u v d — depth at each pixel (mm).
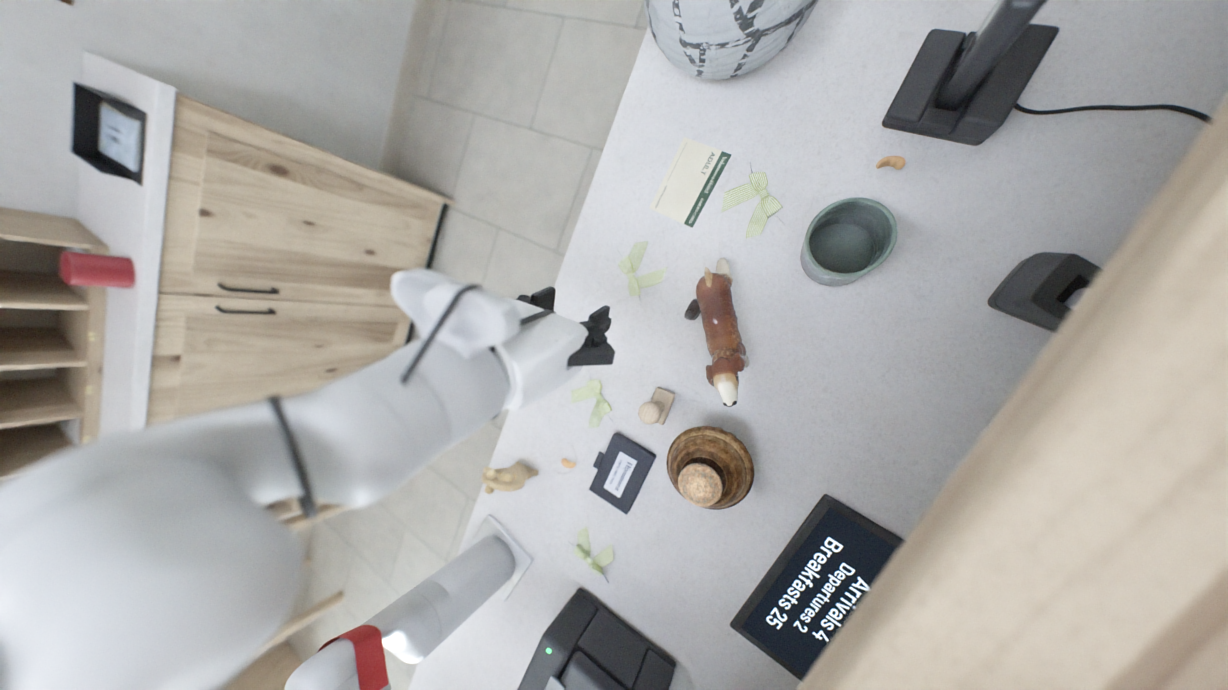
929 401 445
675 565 590
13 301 947
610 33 1334
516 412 694
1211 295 131
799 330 495
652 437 589
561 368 314
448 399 227
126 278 960
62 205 1089
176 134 915
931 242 433
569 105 1420
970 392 429
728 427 541
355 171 1274
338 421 183
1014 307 379
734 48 408
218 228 1049
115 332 1059
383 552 2074
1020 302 368
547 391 310
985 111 370
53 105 1009
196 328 1105
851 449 481
